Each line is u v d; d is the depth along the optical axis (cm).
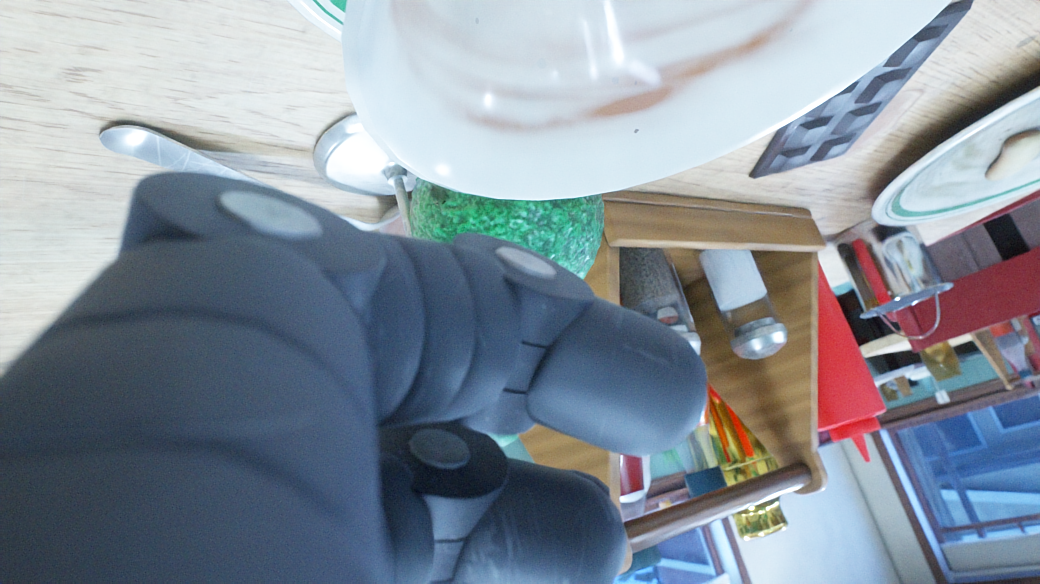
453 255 7.6
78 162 23.6
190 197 5.7
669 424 8.4
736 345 47.3
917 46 30.7
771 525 64.2
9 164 22.7
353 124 25.2
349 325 5.1
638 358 8.3
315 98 23.9
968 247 370.1
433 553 7.9
